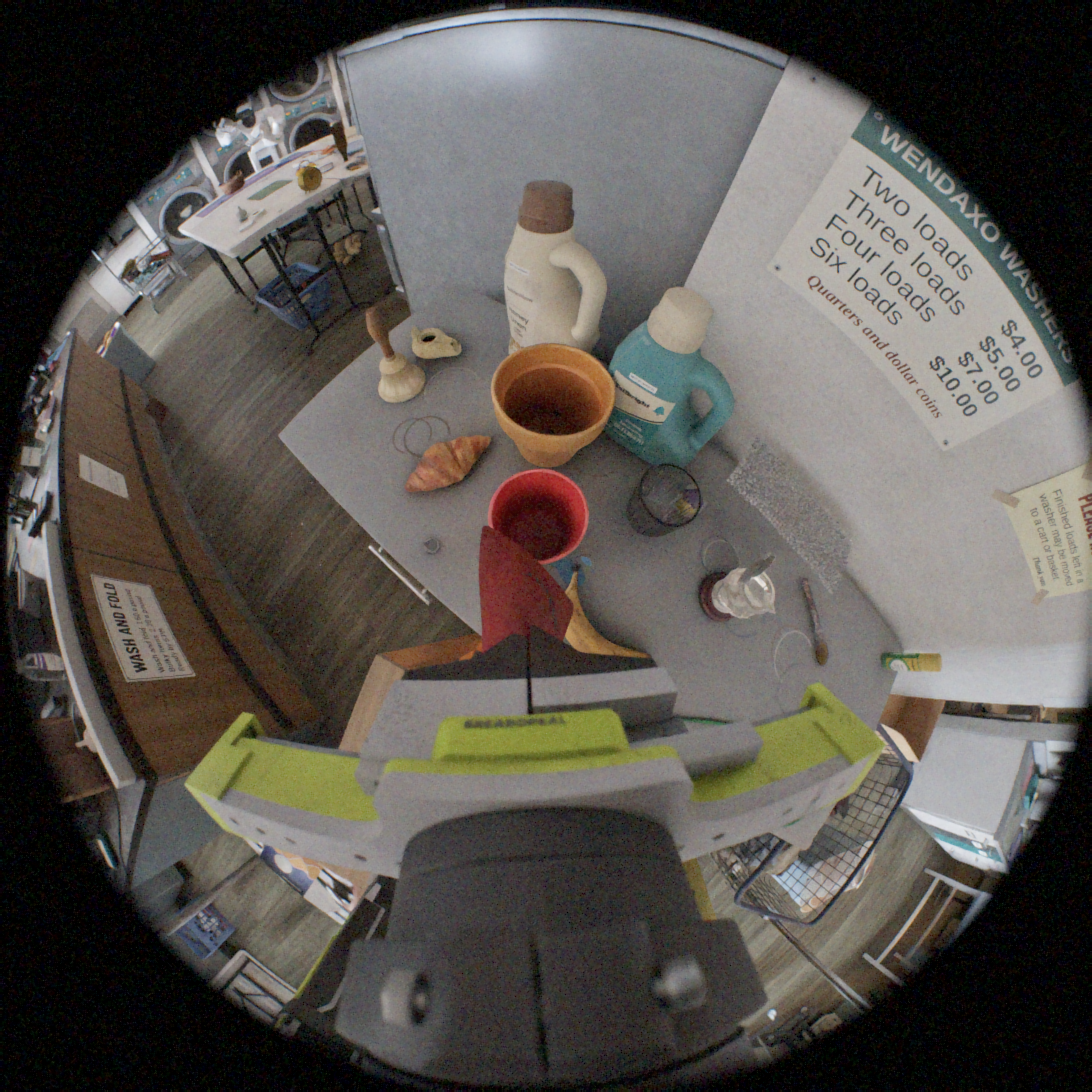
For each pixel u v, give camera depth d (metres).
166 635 0.611
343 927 0.126
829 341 0.261
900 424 0.259
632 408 0.396
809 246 0.190
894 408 0.253
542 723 0.056
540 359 0.385
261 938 0.725
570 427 0.474
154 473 1.025
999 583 0.232
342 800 0.055
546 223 0.256
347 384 0.474
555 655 0.107
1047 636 0.164
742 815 0.053
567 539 0.416
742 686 0.434
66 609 0.272
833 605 0.474
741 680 0.435
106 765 0.208
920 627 0.425
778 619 0.459
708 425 0.381
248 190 0.790
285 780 0.056
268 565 1.239
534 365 0.391
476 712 0.074
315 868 0.640
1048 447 0.100
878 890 1.066
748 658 0.443
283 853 0.627
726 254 0.261
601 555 0.453
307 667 1.176
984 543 0.233
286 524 1.284
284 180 0.784
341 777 0.061
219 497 1.267
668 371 0.325
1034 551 0.160
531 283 0.327
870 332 0.213
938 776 0.980
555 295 0.348
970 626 0.314
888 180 0.082
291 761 0.062
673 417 0.393
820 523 0.393
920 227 0.094
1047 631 0.163
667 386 0.341
